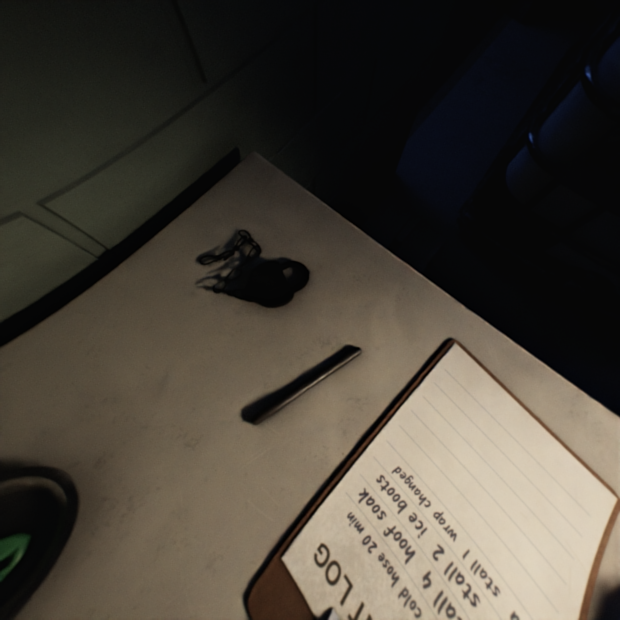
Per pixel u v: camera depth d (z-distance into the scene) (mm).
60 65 327
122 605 368
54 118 344
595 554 422
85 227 431
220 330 446
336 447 420
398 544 395
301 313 465
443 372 459
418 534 400
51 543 372
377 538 393
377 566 387
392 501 405
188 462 398
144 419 406
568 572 412
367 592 381
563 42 2054
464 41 1969
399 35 812
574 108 989
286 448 413
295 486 403
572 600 407
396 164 1604
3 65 309
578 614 405
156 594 370
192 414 413
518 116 1855
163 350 431
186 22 381
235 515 389
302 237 501
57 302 475
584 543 422
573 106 993
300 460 411
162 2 361
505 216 1360
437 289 502
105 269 497
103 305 439
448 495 415
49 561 357
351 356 447
